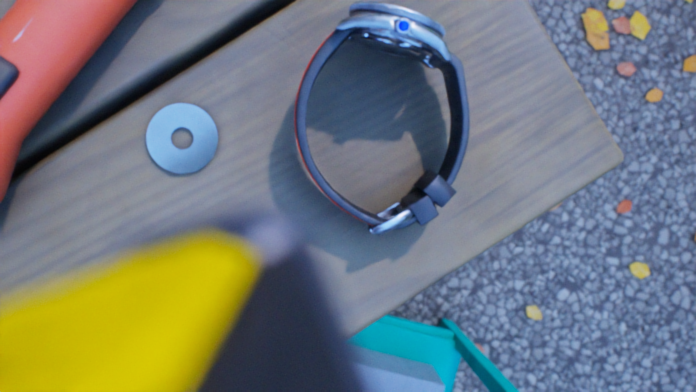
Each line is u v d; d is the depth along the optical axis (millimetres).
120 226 229
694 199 1118
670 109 1112
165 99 228
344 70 231
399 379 849
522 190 235
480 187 234
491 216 234
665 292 1121
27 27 189
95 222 228
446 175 216
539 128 234
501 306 1109
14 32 189
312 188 231
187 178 229
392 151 232
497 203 234
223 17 228
